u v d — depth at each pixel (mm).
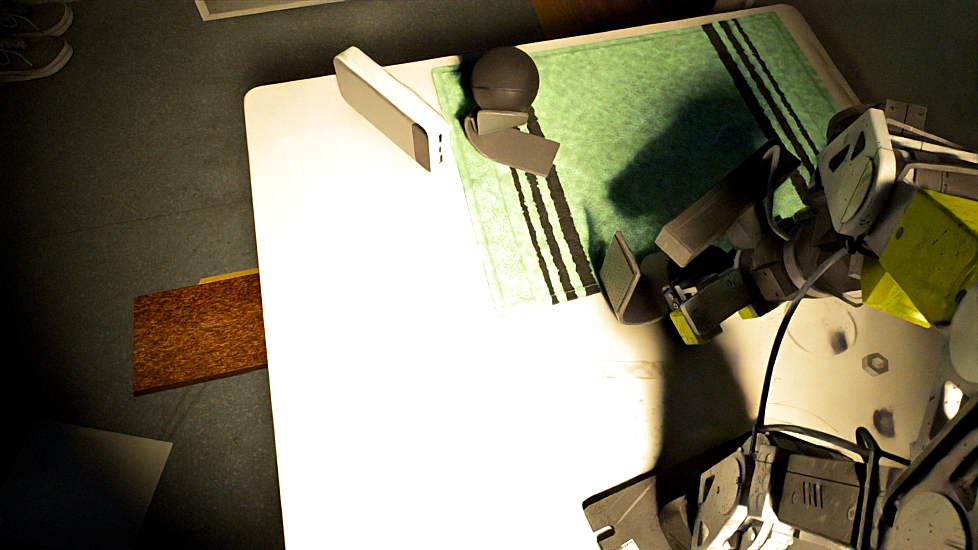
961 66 613
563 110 709
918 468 222
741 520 383
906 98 682
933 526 206
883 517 254
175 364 1362
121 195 1566
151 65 1766
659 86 727
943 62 630
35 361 1366
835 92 734
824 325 598
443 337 586
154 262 1481
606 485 528
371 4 1893
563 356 579
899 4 667
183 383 1344
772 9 796
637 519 506
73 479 1247
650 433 548
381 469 531
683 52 753
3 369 1356
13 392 1334
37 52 1702
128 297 1439
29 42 1709
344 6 1887
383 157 680
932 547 204
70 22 1805
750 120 706
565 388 565
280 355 576
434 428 547
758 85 731
